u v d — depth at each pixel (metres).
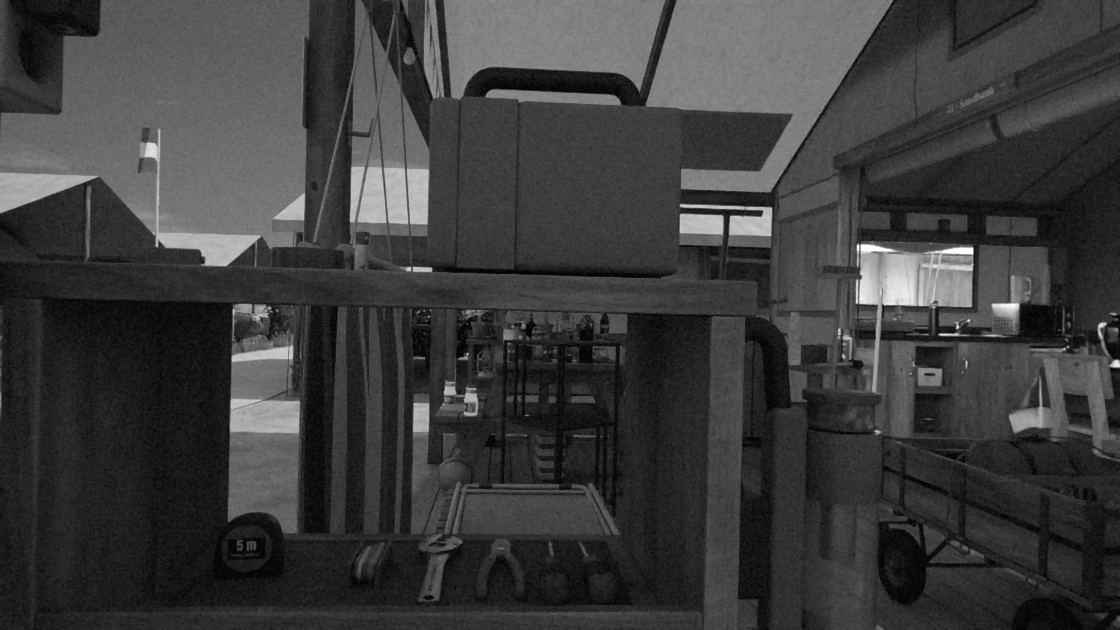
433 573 0.828
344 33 1.731
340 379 1.307
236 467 4.675
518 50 4.926
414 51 2.980
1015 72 3.249
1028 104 3.326
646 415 0.885
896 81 4.427
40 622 0.584
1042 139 5.646
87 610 0.593
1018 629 2.142
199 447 0.899
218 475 0.962
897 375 5.712
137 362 0.740
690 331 0.689
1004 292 6.507
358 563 0.809
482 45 4.891
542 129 0.661
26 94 0.505
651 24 4.736
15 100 0.509
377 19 2.480
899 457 2.777
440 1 4.417
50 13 0.496
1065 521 1.920
